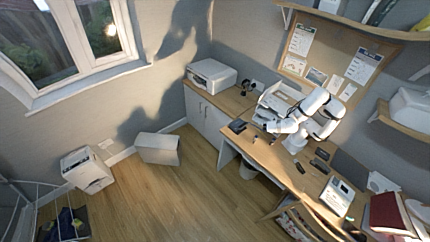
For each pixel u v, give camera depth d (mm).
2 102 655
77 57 960
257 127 1121
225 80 1391
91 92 1054
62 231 979
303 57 959
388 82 612
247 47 1297
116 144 1508
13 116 716
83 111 1081
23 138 810
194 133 2014
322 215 669
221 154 1366
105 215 1207
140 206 1313
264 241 1133
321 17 747
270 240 1137
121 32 1106
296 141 927
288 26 939
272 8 953
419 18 470
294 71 1061
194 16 1285
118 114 1338
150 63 1263
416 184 675
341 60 772
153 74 1365
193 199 1401
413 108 454
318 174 852
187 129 2061
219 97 1396
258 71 1334
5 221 903
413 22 480
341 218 643
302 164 907
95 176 1221
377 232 550
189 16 1253
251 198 1422
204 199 1406
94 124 1212
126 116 1414
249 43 1260
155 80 1418
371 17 554
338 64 797
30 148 873
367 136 818
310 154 964
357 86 757
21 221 967
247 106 1317
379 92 668
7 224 904
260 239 1147
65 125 1020
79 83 1017
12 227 916
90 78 1071
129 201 1336
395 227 489
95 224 1131
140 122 1581
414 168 653
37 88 862
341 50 745
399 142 663
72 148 1159
